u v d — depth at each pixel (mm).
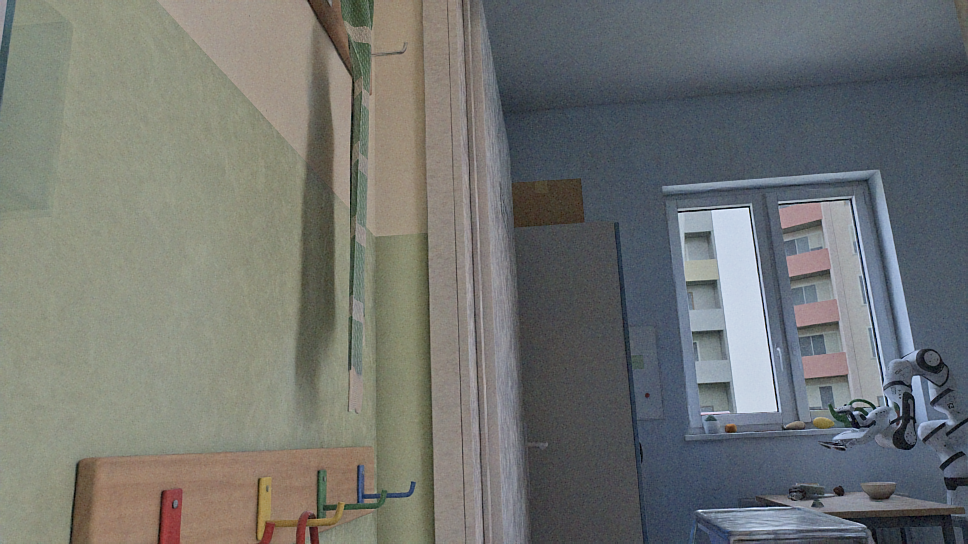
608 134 4059
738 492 3528
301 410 755
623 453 2220
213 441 560
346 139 1000
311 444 778
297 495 687
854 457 3509
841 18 3347
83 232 421
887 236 3803
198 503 501
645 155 4004
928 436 3121
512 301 1856
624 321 2324
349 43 908
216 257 586
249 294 645
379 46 1211
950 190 3773
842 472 3498
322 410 822
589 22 3287
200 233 562
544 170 4048
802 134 3935
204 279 564
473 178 1220
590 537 2172
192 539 490
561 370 2303
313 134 857
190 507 490
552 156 4064
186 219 542
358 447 909
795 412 3740
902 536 3134
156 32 517
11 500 352
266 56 724
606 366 2290
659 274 3833
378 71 1199
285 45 781
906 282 3683
